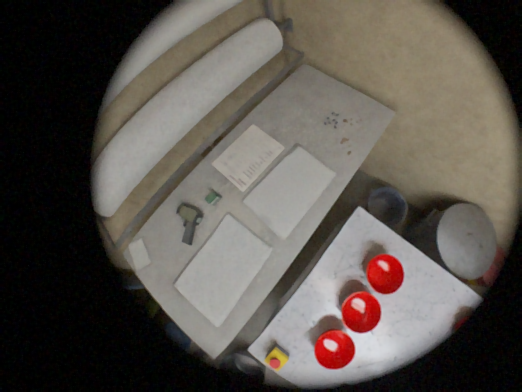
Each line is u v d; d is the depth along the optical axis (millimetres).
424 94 813
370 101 987
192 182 827
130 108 604
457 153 932
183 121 623
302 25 919
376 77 909
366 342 654
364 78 959
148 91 631
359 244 795
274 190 809
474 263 928
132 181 568
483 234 980
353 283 739
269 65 1112
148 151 569
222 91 691
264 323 1334
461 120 783
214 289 663
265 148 883
